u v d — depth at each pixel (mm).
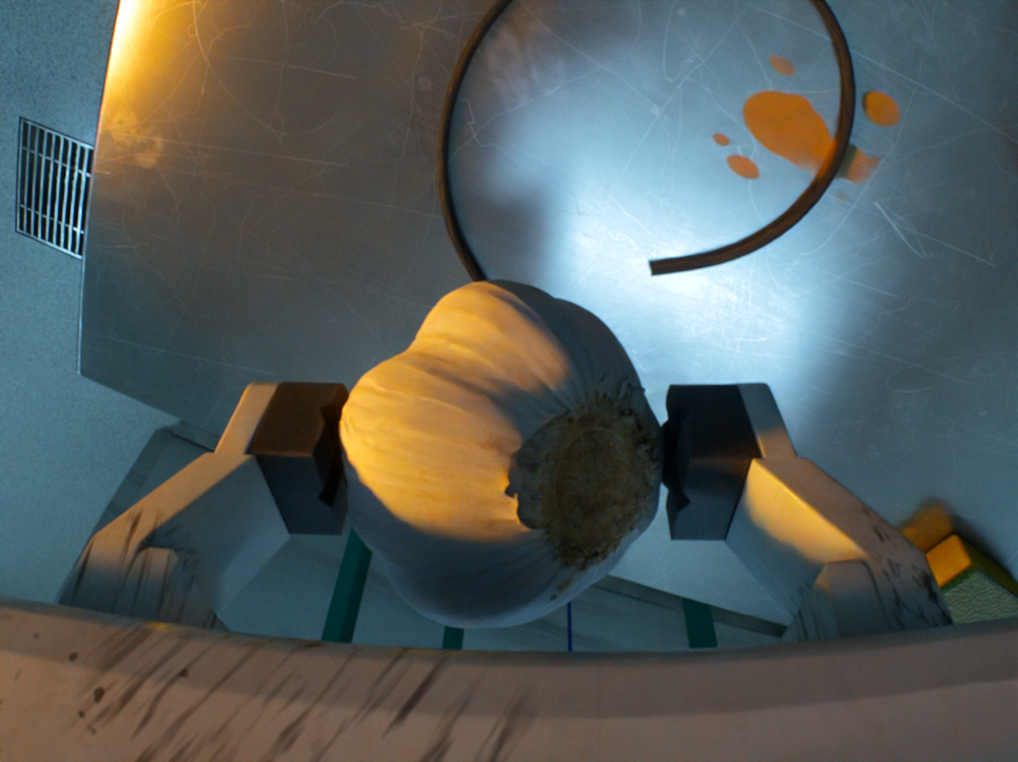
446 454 75
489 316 83
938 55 232
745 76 247
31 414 1604
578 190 281
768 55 241
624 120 261
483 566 77
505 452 74
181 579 67
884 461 375
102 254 304
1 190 1197
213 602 81
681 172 274
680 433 86
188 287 315
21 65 1035
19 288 1351
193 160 274
